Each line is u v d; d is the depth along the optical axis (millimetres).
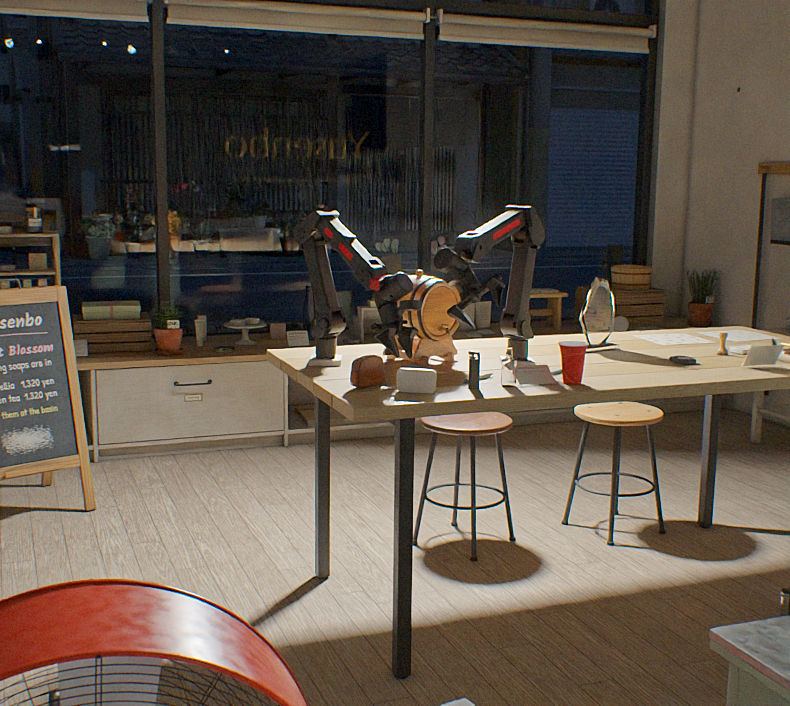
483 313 5648
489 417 3644
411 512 2640
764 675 1130
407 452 2609
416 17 5396
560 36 5753
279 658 1507
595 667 2788
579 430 5335
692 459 4825
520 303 2995
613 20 5866
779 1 5371
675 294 6244
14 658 1209
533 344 3429
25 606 1346
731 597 3261
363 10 5289
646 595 3267
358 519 3936
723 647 1194
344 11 5254
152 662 1361
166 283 5203
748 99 5626
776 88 5422
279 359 3114
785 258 5422
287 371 3041
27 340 3885
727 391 2879
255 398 4851
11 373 3836
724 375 2950
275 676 1369
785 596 2724
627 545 3702
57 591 1379
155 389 4676
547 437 5186
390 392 2663
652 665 2804
